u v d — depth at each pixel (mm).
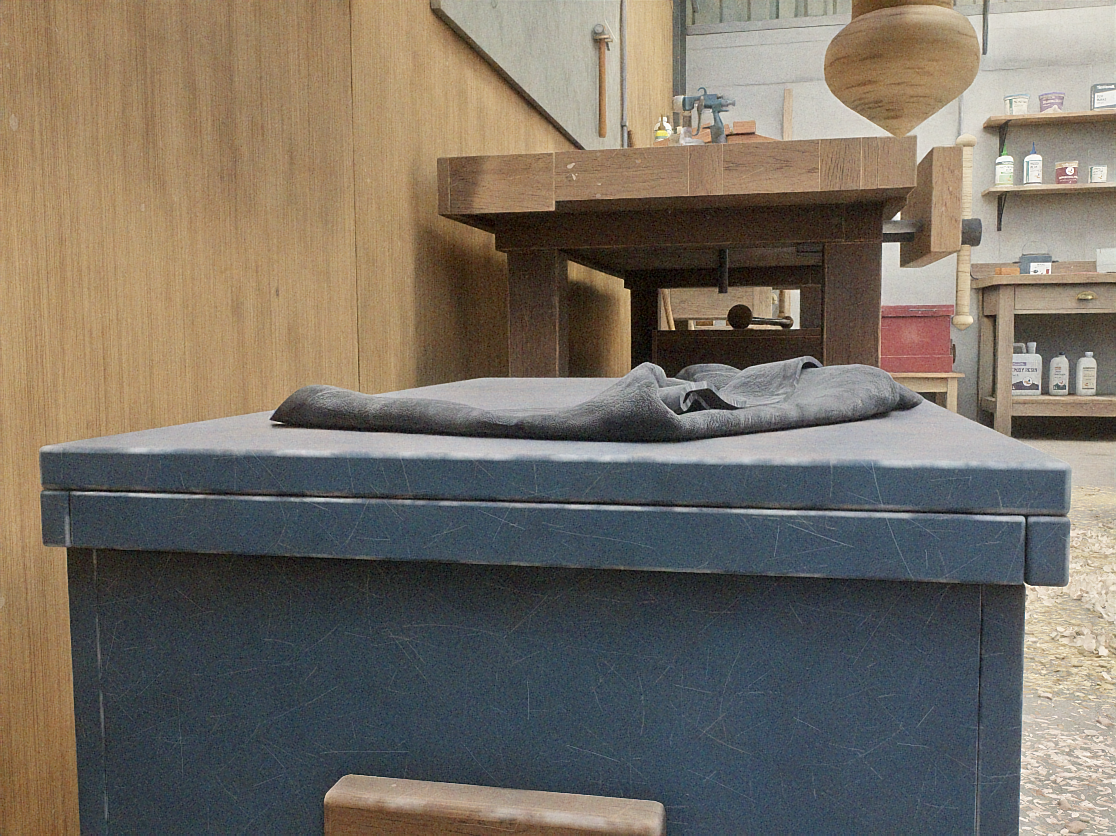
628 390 563
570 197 1557
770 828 515
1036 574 464
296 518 540
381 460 527
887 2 221
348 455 532
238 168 1086
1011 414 5238
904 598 492
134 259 911
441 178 1597
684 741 521
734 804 518
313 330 1265
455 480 520
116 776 594
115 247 884
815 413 636
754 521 489
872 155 1460
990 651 486
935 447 522
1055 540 462
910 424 652
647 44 4520
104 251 870
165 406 959
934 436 576
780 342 2250
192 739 581
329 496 539
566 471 507
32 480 787
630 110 4007
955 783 494
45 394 801
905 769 498
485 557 520
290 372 1206
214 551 553
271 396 1161
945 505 470
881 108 227
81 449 565
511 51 2127
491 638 538
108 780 596
